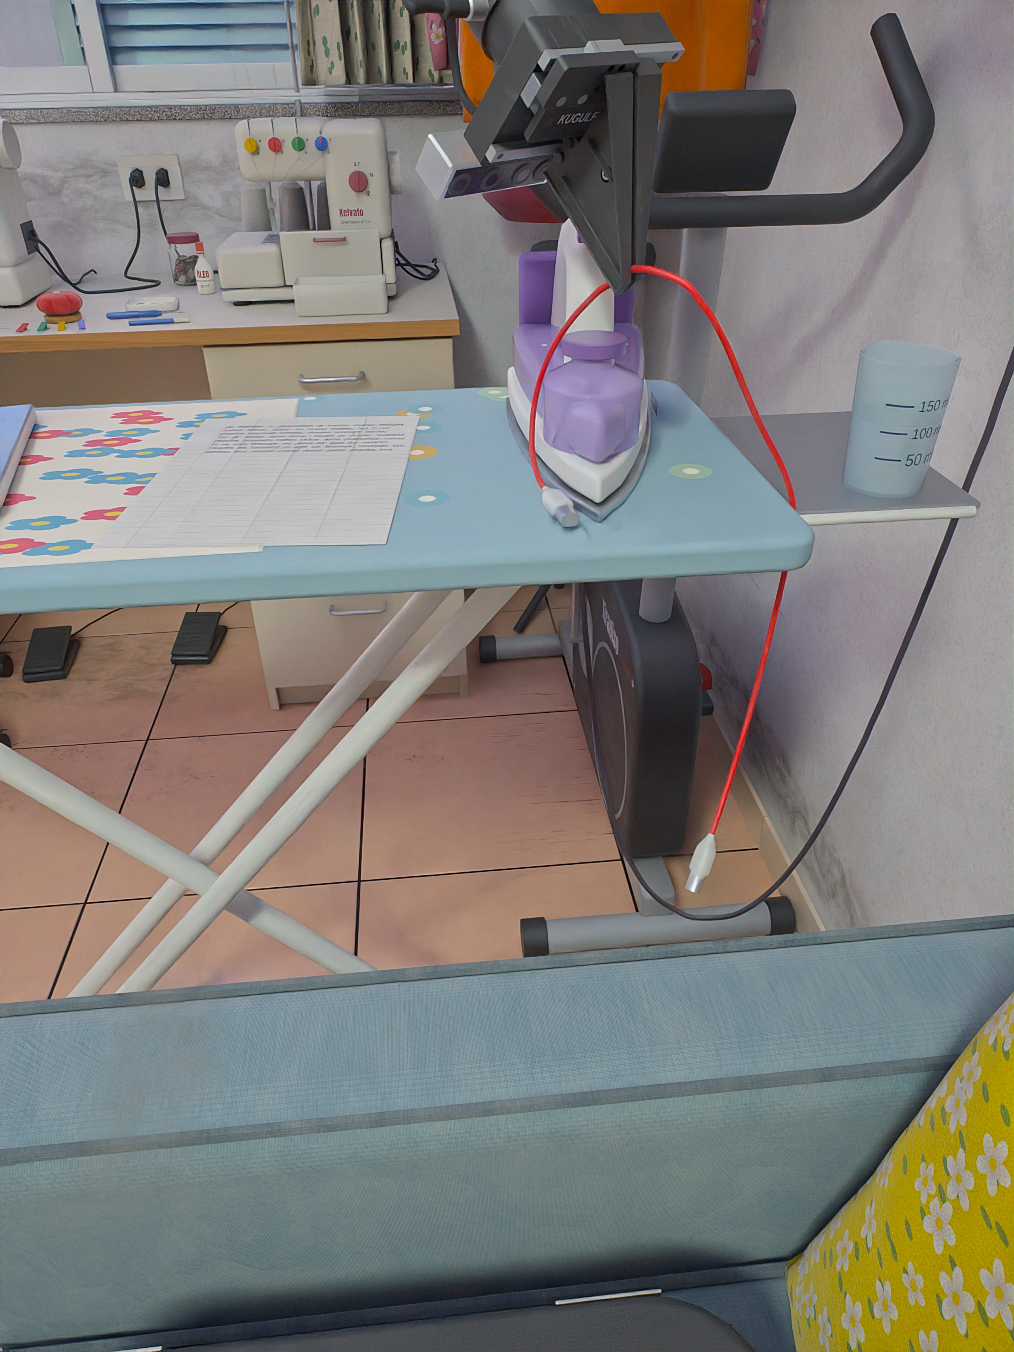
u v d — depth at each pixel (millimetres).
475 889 1454
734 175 875
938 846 976
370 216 1544
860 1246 476
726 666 1648
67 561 502
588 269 566
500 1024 551
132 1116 508
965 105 844
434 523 538
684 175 870
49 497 582
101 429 697
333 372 1506
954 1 849
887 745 1073
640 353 636
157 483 598
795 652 1328
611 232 490
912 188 941
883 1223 455
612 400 539
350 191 1521
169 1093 516
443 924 1394
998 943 597
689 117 815
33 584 486
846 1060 534
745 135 836
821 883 1290
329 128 1473
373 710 687
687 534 520
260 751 1764
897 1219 443
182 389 1990
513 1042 540
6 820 1609
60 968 1337
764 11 1197
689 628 1209
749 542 513
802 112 1186
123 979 1317
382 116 1813
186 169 1830
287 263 1544
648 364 2058
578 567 509
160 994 576
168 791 1668
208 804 1636
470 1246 579
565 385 548
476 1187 540
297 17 1626
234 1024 553
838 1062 533
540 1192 551
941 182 890
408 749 1763
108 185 1832
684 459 623
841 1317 474
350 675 783
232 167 1836
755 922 1330
